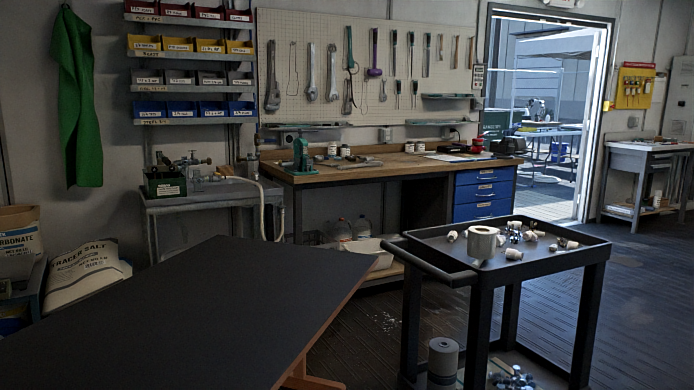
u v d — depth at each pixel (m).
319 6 3.186
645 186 5.469
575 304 3.139
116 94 2.721
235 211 3.200
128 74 2.729
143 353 1.237
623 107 4.932
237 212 3.151
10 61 2.460
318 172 2.737
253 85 2.890
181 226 2.801
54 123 2.607
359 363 2.428
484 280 1.478
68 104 2.516
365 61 3.404
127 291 1.607
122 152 2.798
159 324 1.389
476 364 1.558
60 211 2.708
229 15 2.740
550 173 8.105
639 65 4.910
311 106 3.278
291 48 3.127
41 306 2.761
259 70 3.056
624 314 3.008
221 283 1.683
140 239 2.946
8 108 2.496
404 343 1.928
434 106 3.776
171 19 2.595
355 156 3.345
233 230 3.218
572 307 3.094
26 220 2.444
